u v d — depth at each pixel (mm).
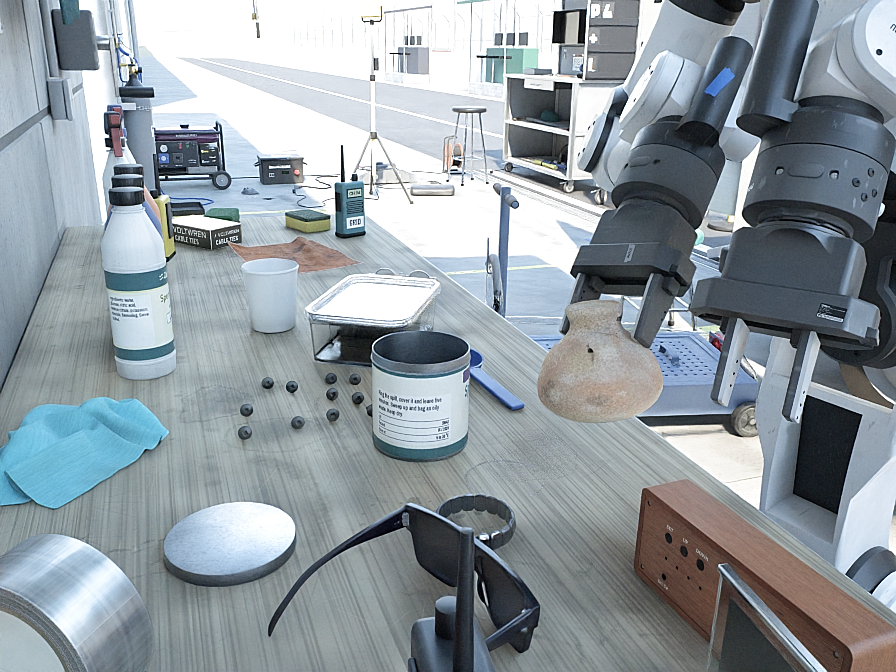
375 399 782
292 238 1676
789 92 566
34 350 1045
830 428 914
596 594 592
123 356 946
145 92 2084
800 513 944
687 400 2726
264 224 1803
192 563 602
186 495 714
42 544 459
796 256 551
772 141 571
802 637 465
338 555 633
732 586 394
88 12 1955
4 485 708
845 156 538
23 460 723
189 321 1163
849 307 525
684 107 748
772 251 560
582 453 798
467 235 5679
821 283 539
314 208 6546
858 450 845
